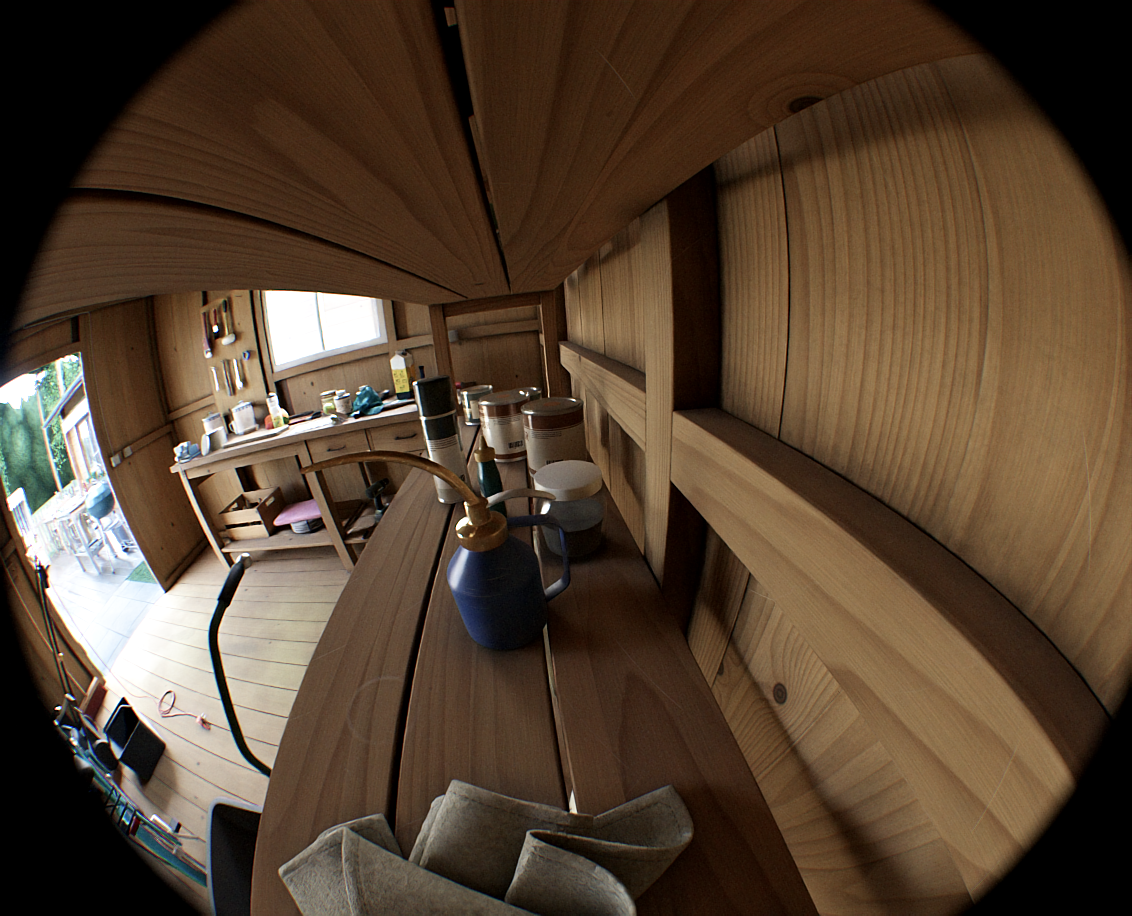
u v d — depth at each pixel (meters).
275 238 0.125
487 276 0.506
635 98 0.075
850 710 0.127
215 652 0.346
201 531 1.840
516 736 0.198
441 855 0.096
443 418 0.464
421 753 0.178
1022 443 0.050
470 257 0.340
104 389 0.757
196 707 0.672
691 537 0.314
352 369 1.819
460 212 0.187
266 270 0.169
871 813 0.082
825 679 0.153
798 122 0.096
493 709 0.218
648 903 0.083
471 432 0.840
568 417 0.525
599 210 0.217
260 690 0.908
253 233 0.104
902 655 0.073
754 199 0.156
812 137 0.094
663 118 0.088
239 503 1.737
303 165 0.071
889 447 0.114
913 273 0.081
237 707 0.783
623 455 0.588
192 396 1.540
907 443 0.104
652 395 0.294
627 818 0.138
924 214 0.063
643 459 0.477
